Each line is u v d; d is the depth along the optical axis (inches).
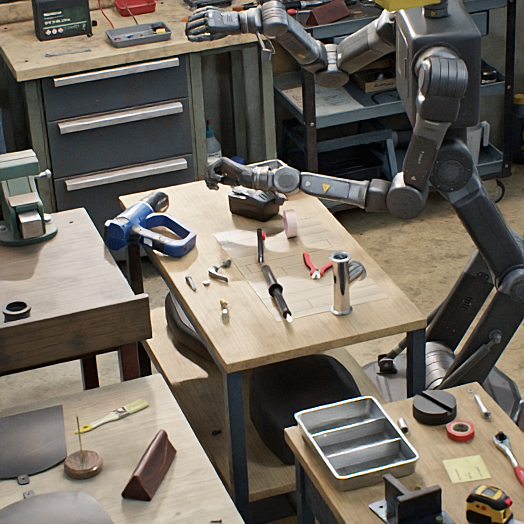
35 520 116.48
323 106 219.65
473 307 168.46
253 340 134.47
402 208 147.43
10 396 191.09
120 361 139.54
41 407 133.20
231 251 149.26
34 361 134.10
